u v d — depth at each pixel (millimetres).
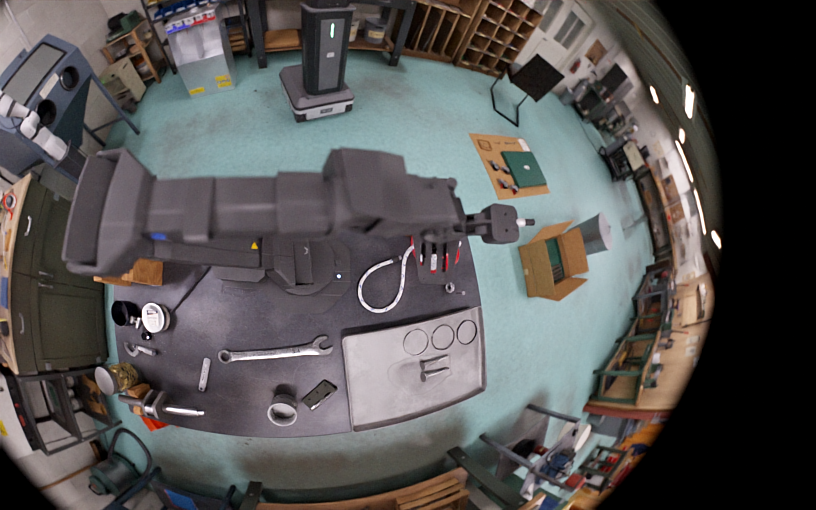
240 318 451
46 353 424
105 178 125
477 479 489
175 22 1054
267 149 1603
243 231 145
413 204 170
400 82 1982
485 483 420
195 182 142
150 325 395
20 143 395
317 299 467
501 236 215
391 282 495
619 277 1358
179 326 430
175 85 1888
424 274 279
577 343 1116
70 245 93
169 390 367
